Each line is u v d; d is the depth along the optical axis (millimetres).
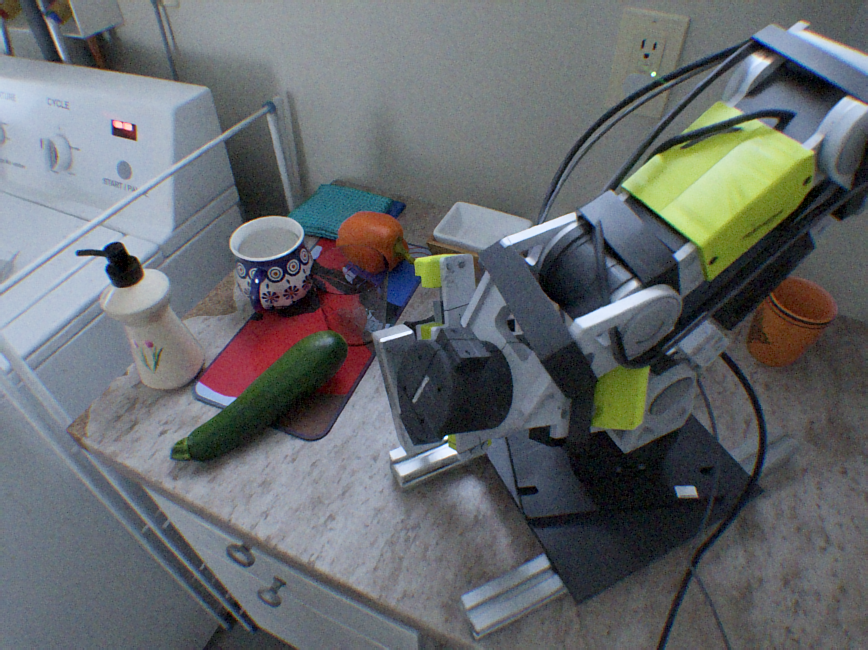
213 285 842
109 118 710
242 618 1121
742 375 370
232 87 860
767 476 505
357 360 609
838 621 407
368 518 481
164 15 819
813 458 518
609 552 421
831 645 395
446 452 495
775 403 567
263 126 888
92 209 776
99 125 722
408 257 680
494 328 321
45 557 678
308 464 520
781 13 493
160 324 530
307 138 865
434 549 461
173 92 695
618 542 427
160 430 546
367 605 455
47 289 649
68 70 774
